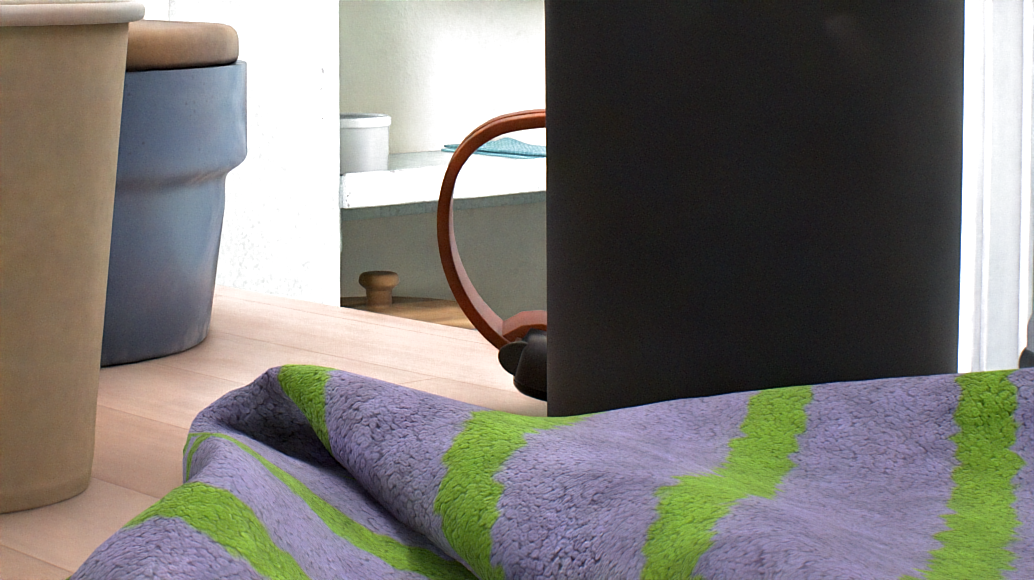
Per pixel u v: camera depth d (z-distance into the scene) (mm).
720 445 348
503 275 2301
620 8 403
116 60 427
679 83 396
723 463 335
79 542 395
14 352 412
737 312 394
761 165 392
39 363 416
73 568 377
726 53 392
